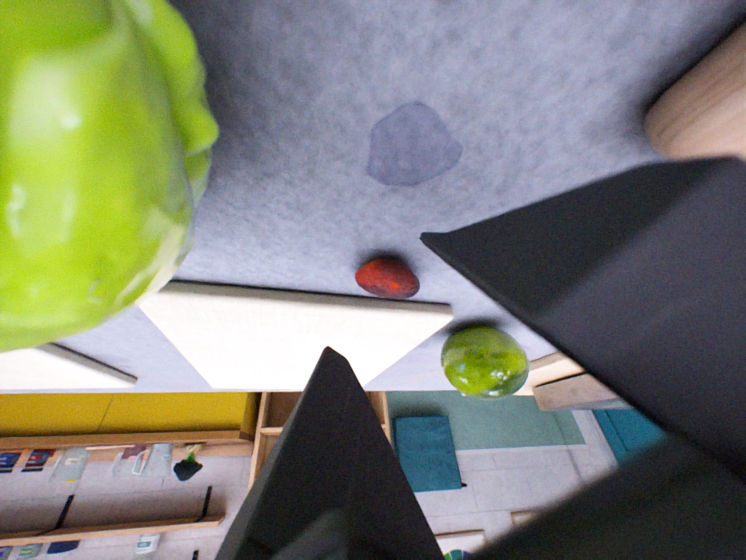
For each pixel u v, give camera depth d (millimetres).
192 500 1579
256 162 92
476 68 72
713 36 68
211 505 1581
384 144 89
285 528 60
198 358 236
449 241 66
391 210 114
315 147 89
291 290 166
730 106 63
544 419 2232
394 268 130
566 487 1971
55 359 225
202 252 132
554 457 2076
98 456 1603
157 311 158
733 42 63
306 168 95
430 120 83
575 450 2077
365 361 265
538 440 2126
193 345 208
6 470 1284
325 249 134
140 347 241
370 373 308
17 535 1322
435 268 152
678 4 63
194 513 1550
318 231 123
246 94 75
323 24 63
